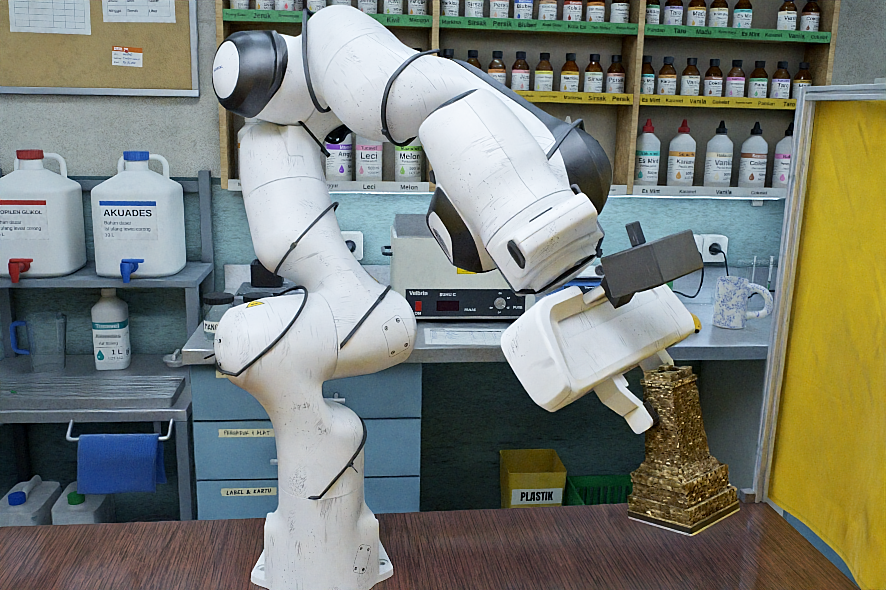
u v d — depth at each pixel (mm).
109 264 2056
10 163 2212
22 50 2139
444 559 1123
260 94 950
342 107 876
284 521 1017
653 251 574
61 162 2137
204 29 2186
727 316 2018
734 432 2328
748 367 2246
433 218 742
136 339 2358
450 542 1168
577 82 2220
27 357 2307
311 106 998
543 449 2504
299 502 995
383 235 2363
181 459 1971
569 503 2396
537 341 580
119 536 1159
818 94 1135
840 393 1148
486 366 2487
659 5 2204
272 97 964
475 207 668
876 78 2304
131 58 2172
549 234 588
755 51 2342
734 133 2391
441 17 2106
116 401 1932
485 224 664
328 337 948
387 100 853
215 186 2283
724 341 1914
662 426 616
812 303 1204
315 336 940
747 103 2240
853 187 1109
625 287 595
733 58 2340
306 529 1000
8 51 2136
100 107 2203
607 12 2275
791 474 1265
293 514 1003
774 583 1080
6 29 2123
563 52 2287
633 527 1222
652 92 2248
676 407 605
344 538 1013
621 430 2582
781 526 1232
